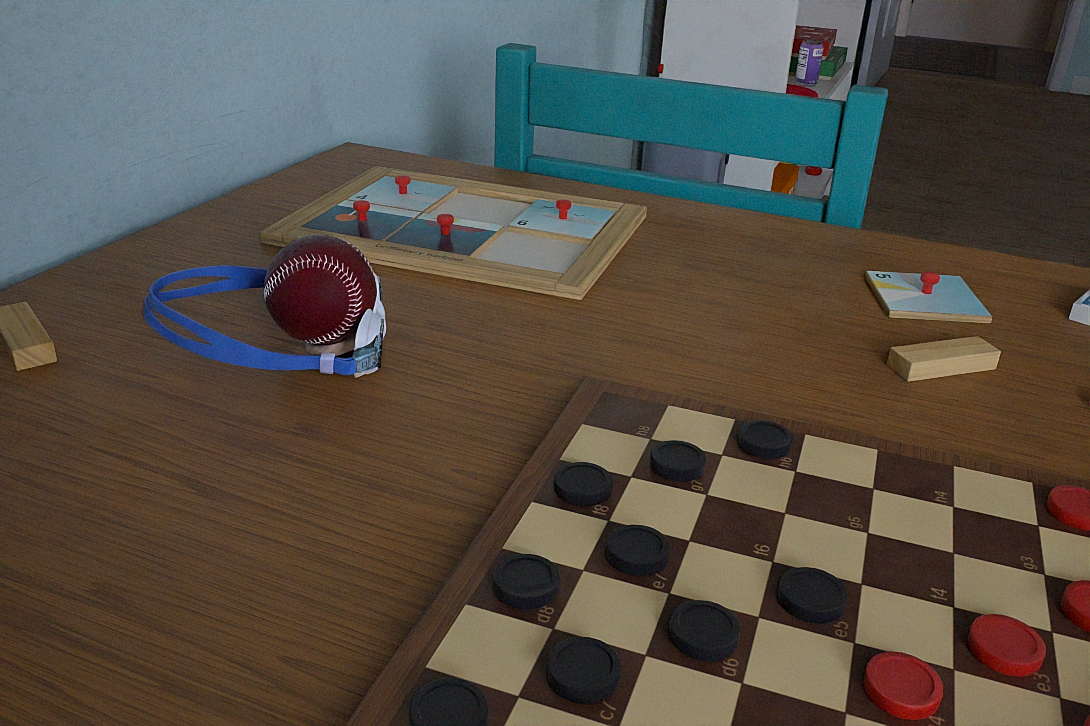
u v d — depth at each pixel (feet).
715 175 5.334
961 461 1.861
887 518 1.691
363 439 1.913
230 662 1.394
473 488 1.786
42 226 2.603
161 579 1.539
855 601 1.502
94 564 1.563
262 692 1.349
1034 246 9.953
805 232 3.037
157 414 1.962
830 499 1.733
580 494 1.674
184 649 1.412
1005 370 2.282
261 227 2.882
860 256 2.879
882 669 1.350
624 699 1.312
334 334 2.113
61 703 1.318
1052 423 2.078
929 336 2.424
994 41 20.189
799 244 2.944
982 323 2.504
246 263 2.645
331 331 2.116
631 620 1.445
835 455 1.859
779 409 2.081
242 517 1.684
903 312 2.502
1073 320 2.544
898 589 1.530
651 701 1.311
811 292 2.632
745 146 3.249
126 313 2.351
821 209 3.246
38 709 1.307
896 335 2.422
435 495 1.763
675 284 2.641
